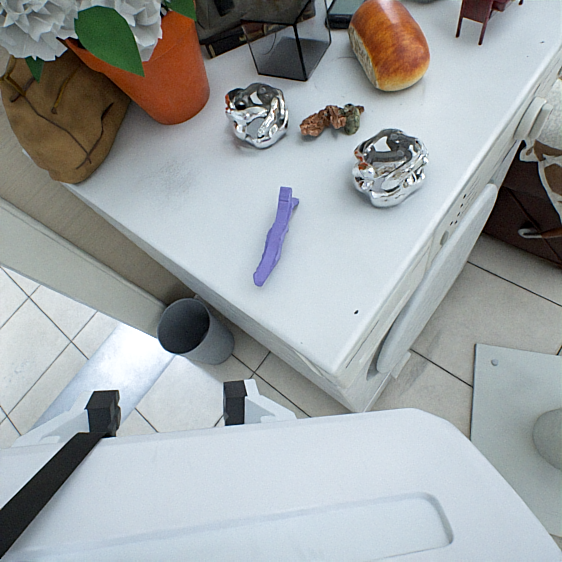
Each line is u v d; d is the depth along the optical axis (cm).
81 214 82.7
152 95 46.3
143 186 48.9
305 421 12.7
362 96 45.8
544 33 42.9
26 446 11.0
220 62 55.4
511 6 45.7
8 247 72.2
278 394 120.7
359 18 44.5
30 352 151.8
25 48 28.7
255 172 45.2
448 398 108.4
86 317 151.9
